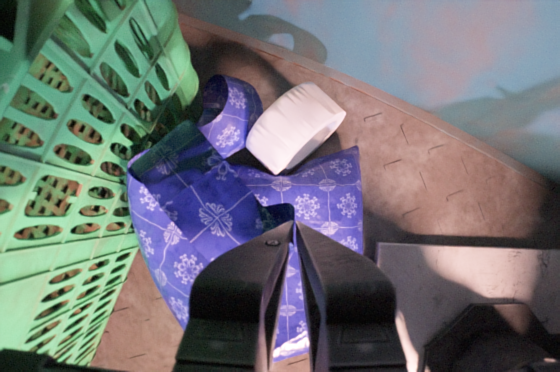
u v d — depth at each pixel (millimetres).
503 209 360
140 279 349
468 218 359
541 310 330
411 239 356
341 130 370
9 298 143
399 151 368
